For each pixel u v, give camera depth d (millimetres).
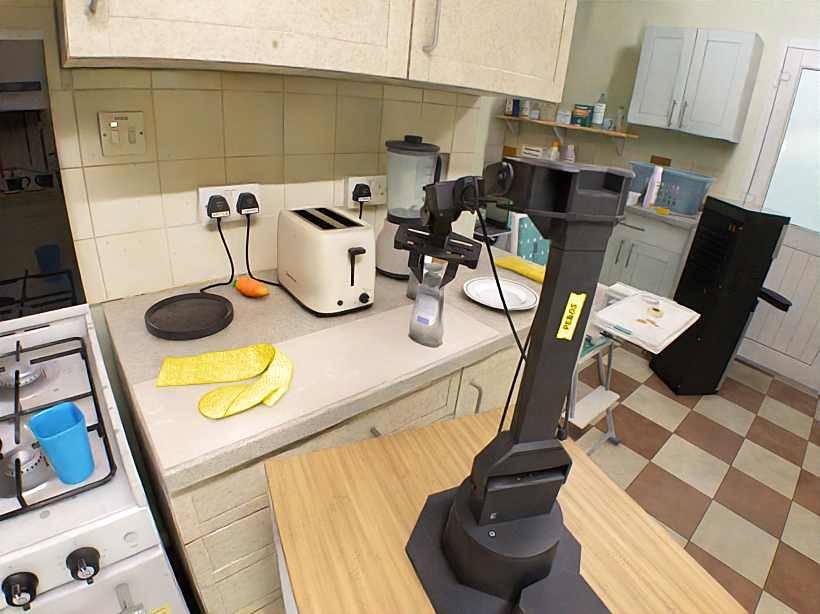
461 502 470
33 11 642
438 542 500
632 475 1778
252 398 663
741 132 2478
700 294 2181
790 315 2514
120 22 523
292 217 977
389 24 789
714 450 1939
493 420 727
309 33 704
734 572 1341
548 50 1111
